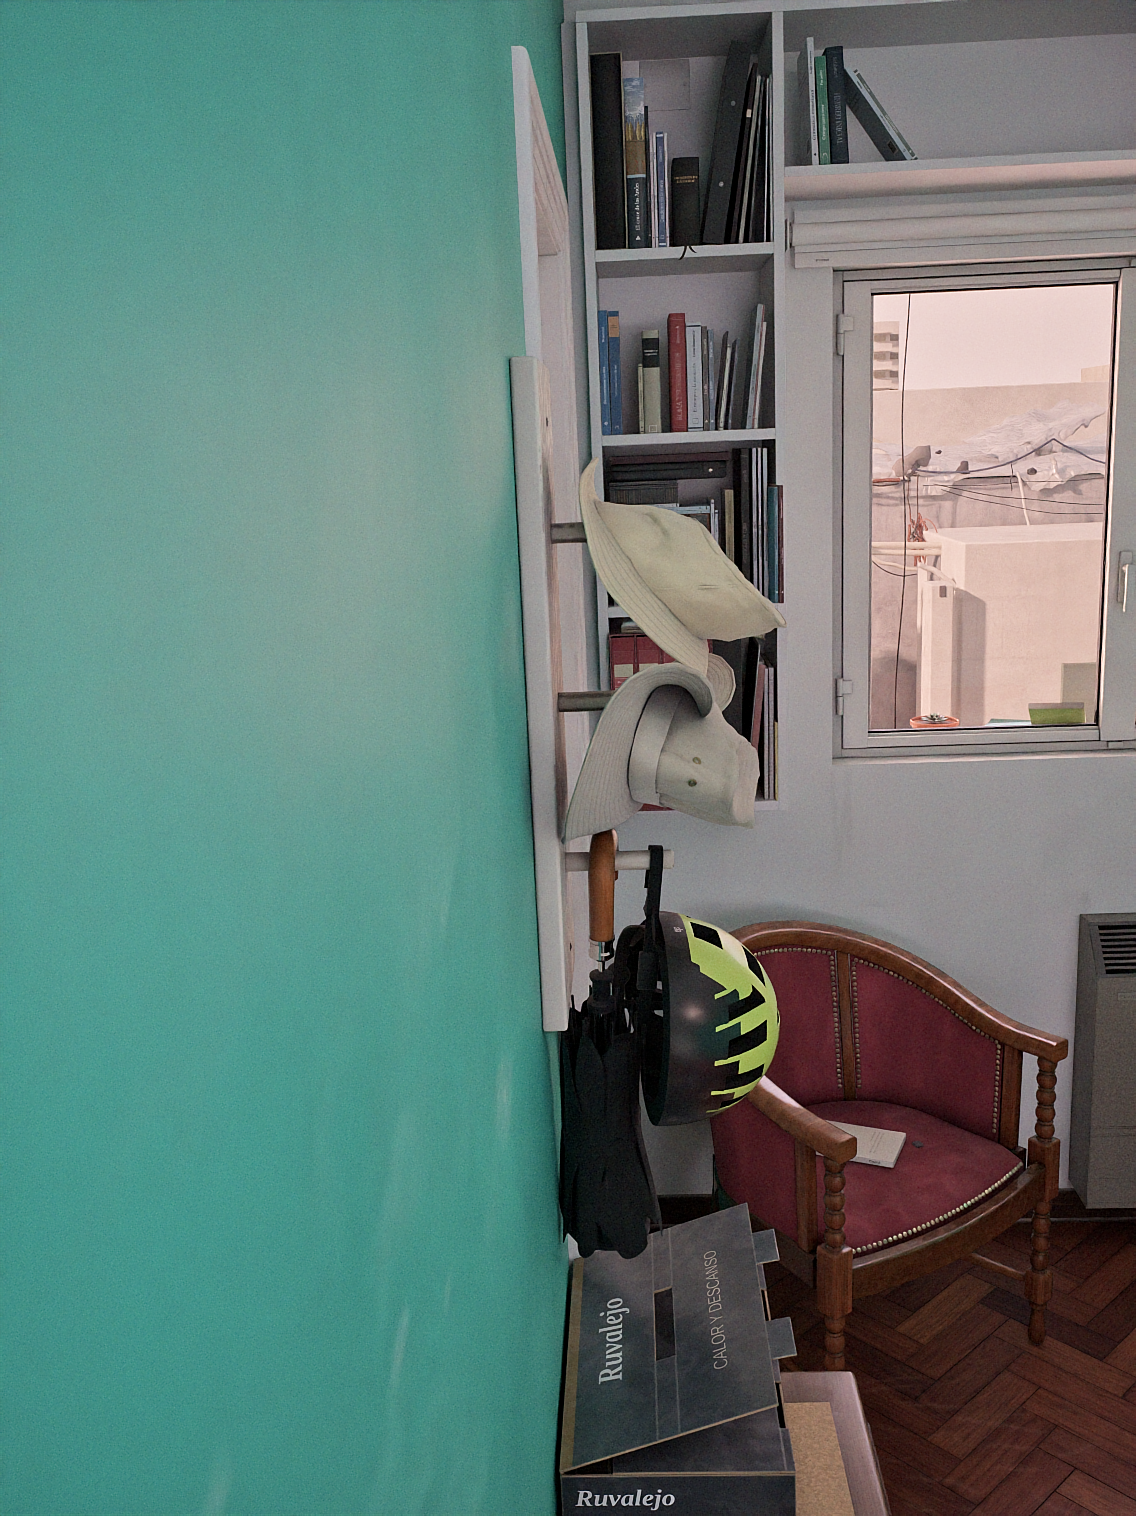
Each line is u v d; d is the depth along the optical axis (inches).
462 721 31.74
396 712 23.11
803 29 101.01
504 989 39.22
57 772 9.59
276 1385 14.59
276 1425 14.54
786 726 107.94
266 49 15.93
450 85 33.28
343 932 18.52
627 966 59.95
